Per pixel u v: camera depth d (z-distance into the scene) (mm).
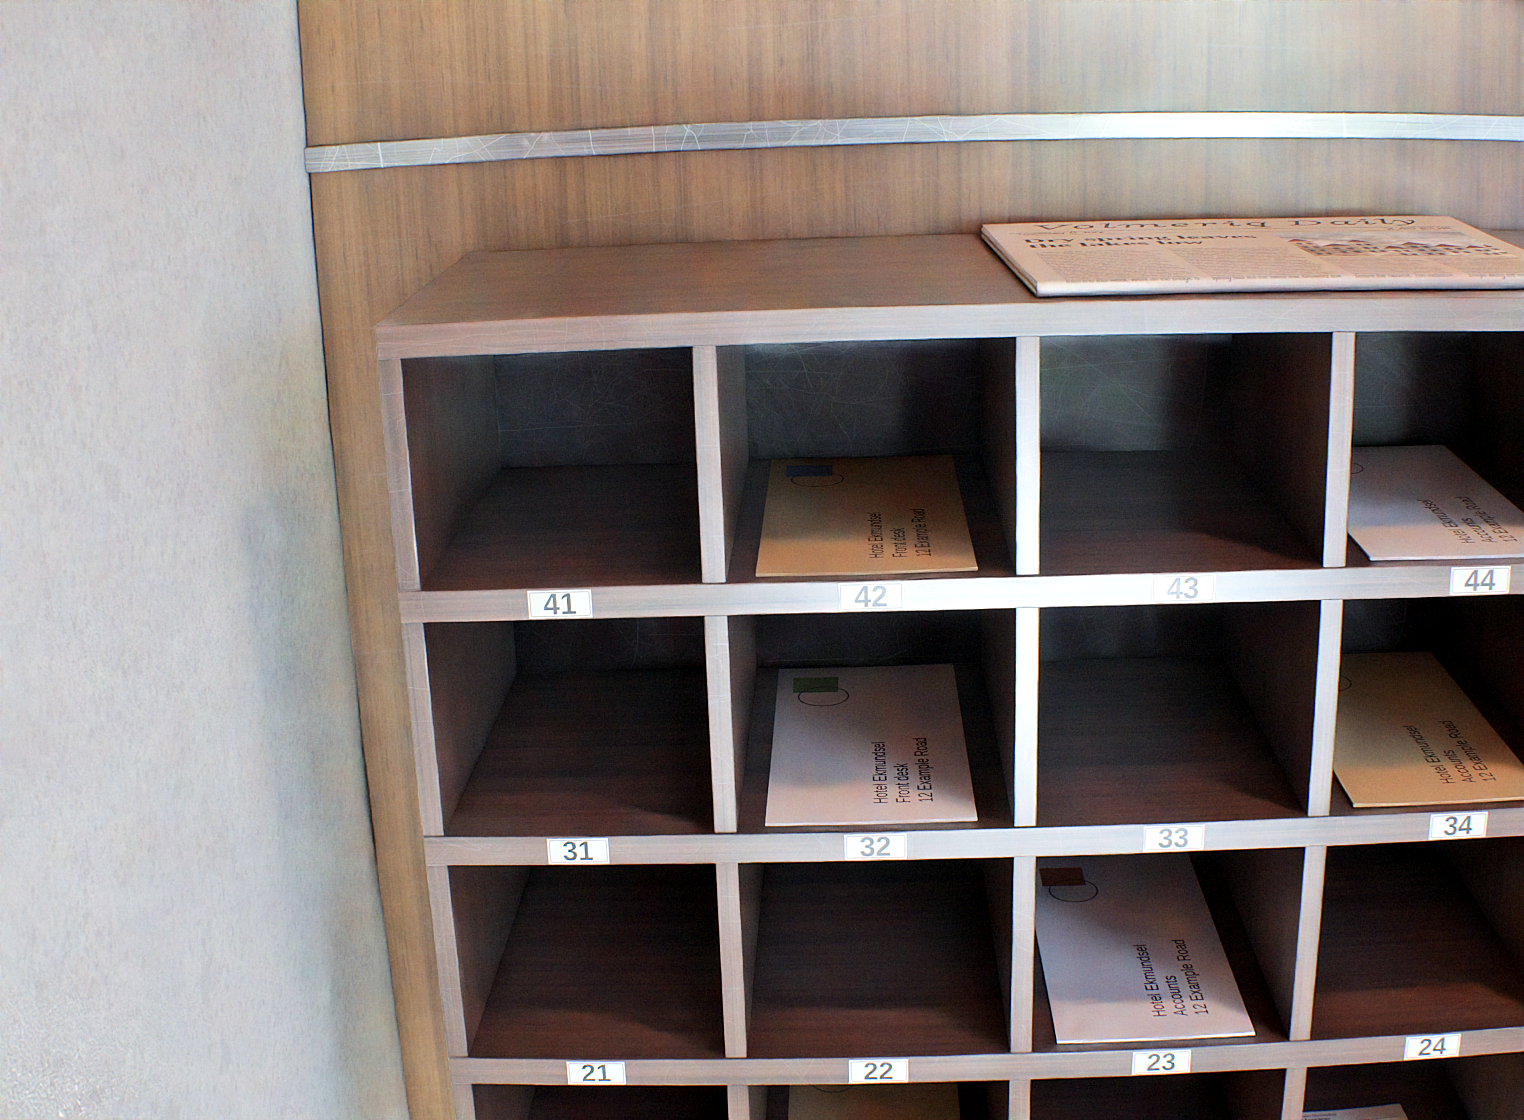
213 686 924
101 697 778
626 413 1128
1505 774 955
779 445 1129
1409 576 888
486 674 1081
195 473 904
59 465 738
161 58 852
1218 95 1062
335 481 1162
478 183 1100
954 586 902
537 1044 1005
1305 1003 961
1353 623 1142
